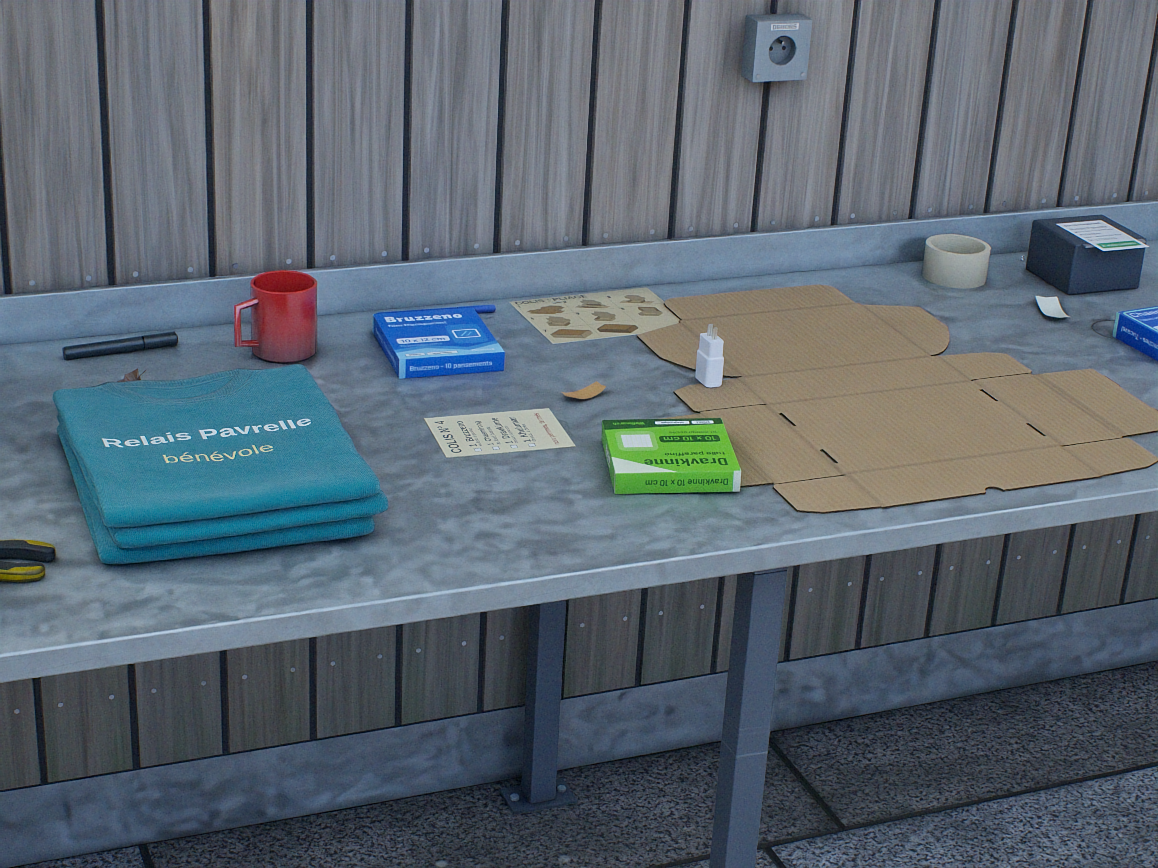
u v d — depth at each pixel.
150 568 1.934
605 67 2.580
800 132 2.726
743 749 2.226
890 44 2.721
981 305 2.712
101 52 2.340
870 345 2.549
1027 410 2.386
